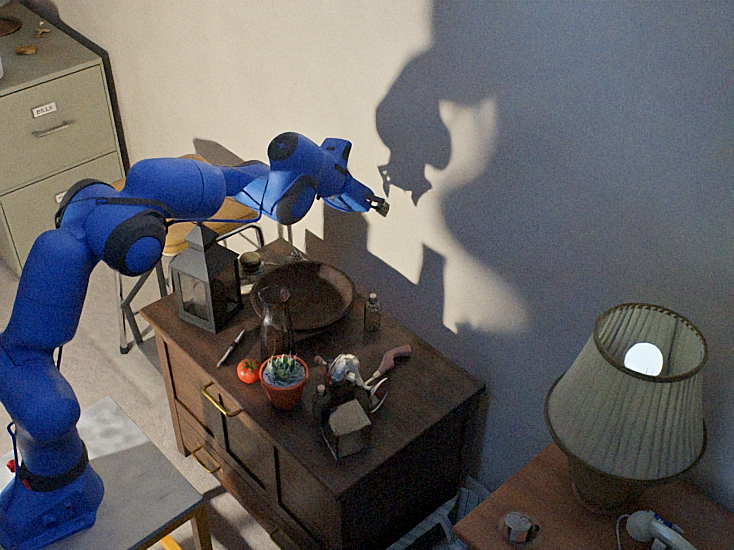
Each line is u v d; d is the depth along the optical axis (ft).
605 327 4.791
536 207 5.448
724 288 4.648
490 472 7.228
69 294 4.554
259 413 5.990
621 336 4.931
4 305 9.566
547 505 5.271
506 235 5.776
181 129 8.788
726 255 4.547
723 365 4.882
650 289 5.040
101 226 4.534
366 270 7.299
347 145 5.827
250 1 6.841
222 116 8.015
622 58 4.496
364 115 6.373
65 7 9.653
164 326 6.663
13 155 9.027
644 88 4.476
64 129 9.292
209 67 7.796
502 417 6.743
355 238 7.208
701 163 4.417
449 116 5.684
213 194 4.933
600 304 5.399
